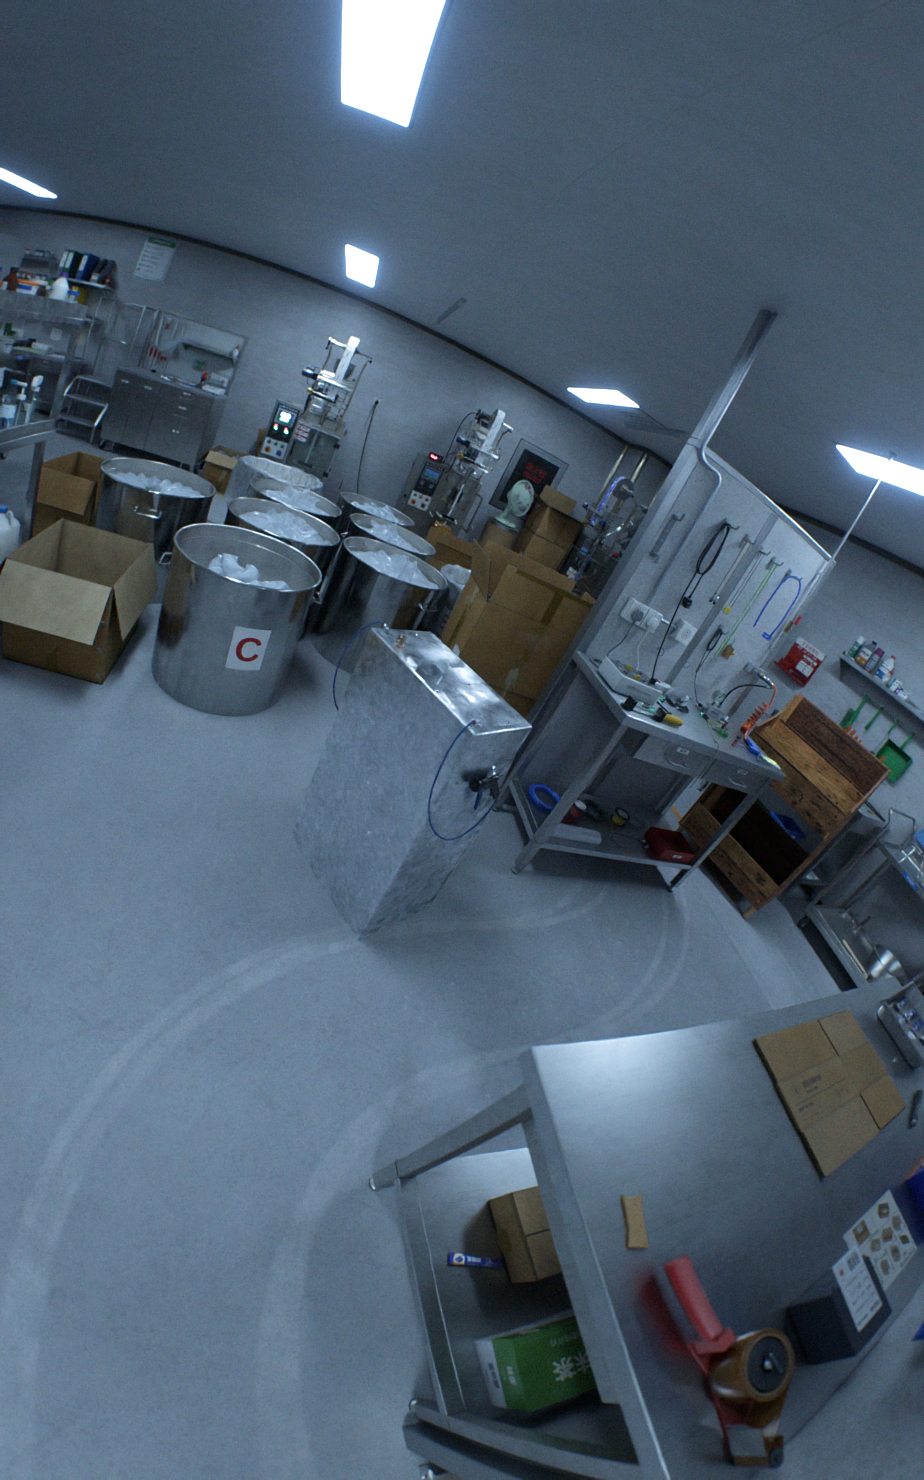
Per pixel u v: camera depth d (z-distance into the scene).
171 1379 0.353
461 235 2.090
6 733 1.376
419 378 5.302
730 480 1.774
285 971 1.295
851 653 3.314
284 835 1.702
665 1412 0.200
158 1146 0.772
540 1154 0.579
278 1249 0.701
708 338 1.960
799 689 3.788
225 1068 0.998
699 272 1.436
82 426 4.543
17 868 1.082
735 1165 0.515
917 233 0.602
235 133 1.393
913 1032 0.934
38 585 1.472
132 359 4.402
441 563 4.689
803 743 2.655
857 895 2.900
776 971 2.289
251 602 1.804
